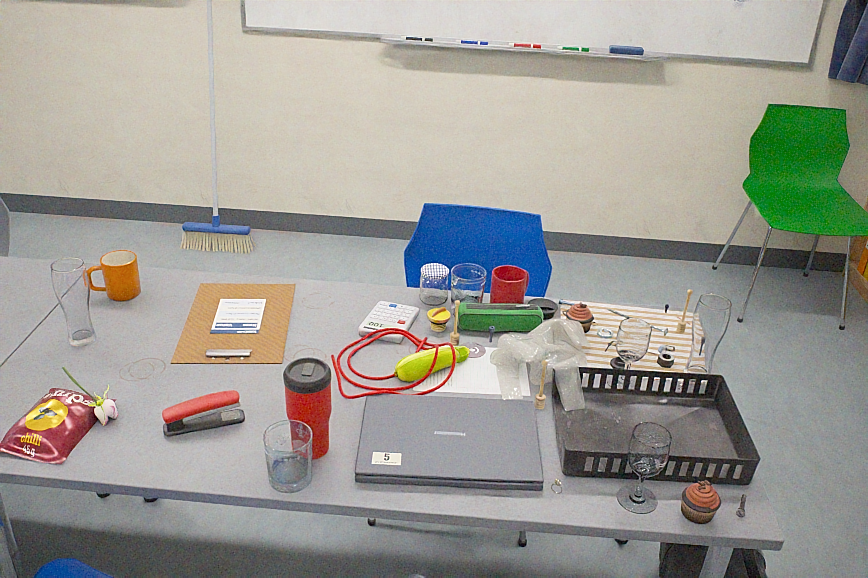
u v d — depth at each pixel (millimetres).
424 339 1759
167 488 1348
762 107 3414
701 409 1600
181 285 1938
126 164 3757
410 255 2309
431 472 1376
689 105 3433
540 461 1413
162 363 1657
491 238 2283
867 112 3389
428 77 3455
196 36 3436
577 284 3544
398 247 3776
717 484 1418
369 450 1417
